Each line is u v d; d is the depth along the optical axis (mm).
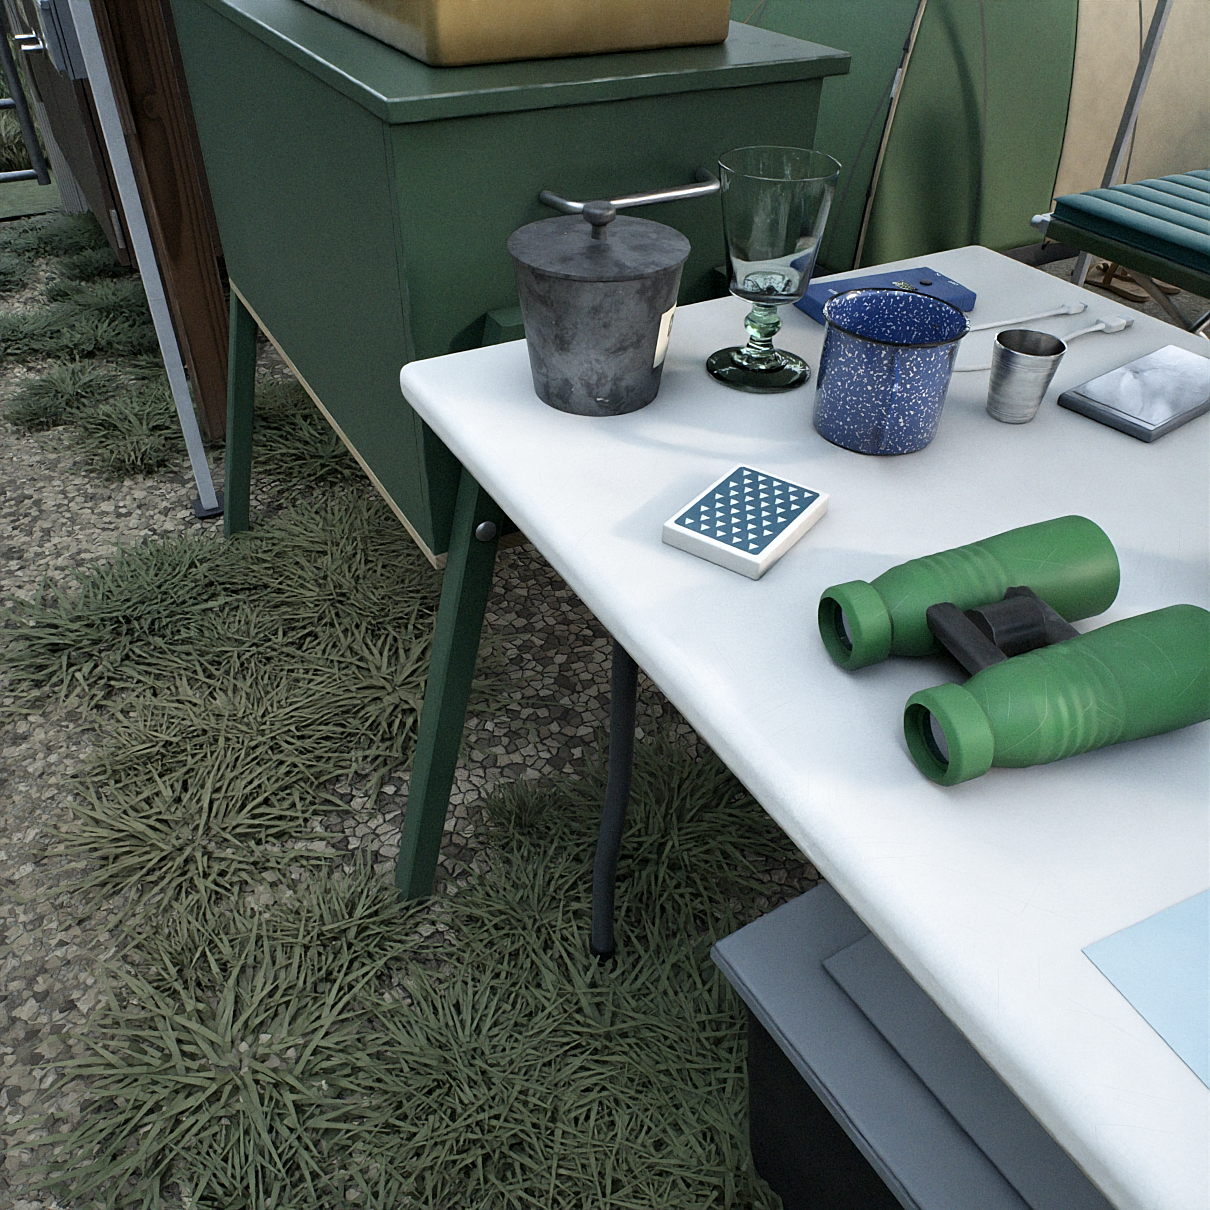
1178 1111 335
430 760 1128
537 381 715
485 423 695
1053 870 410
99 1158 1014
